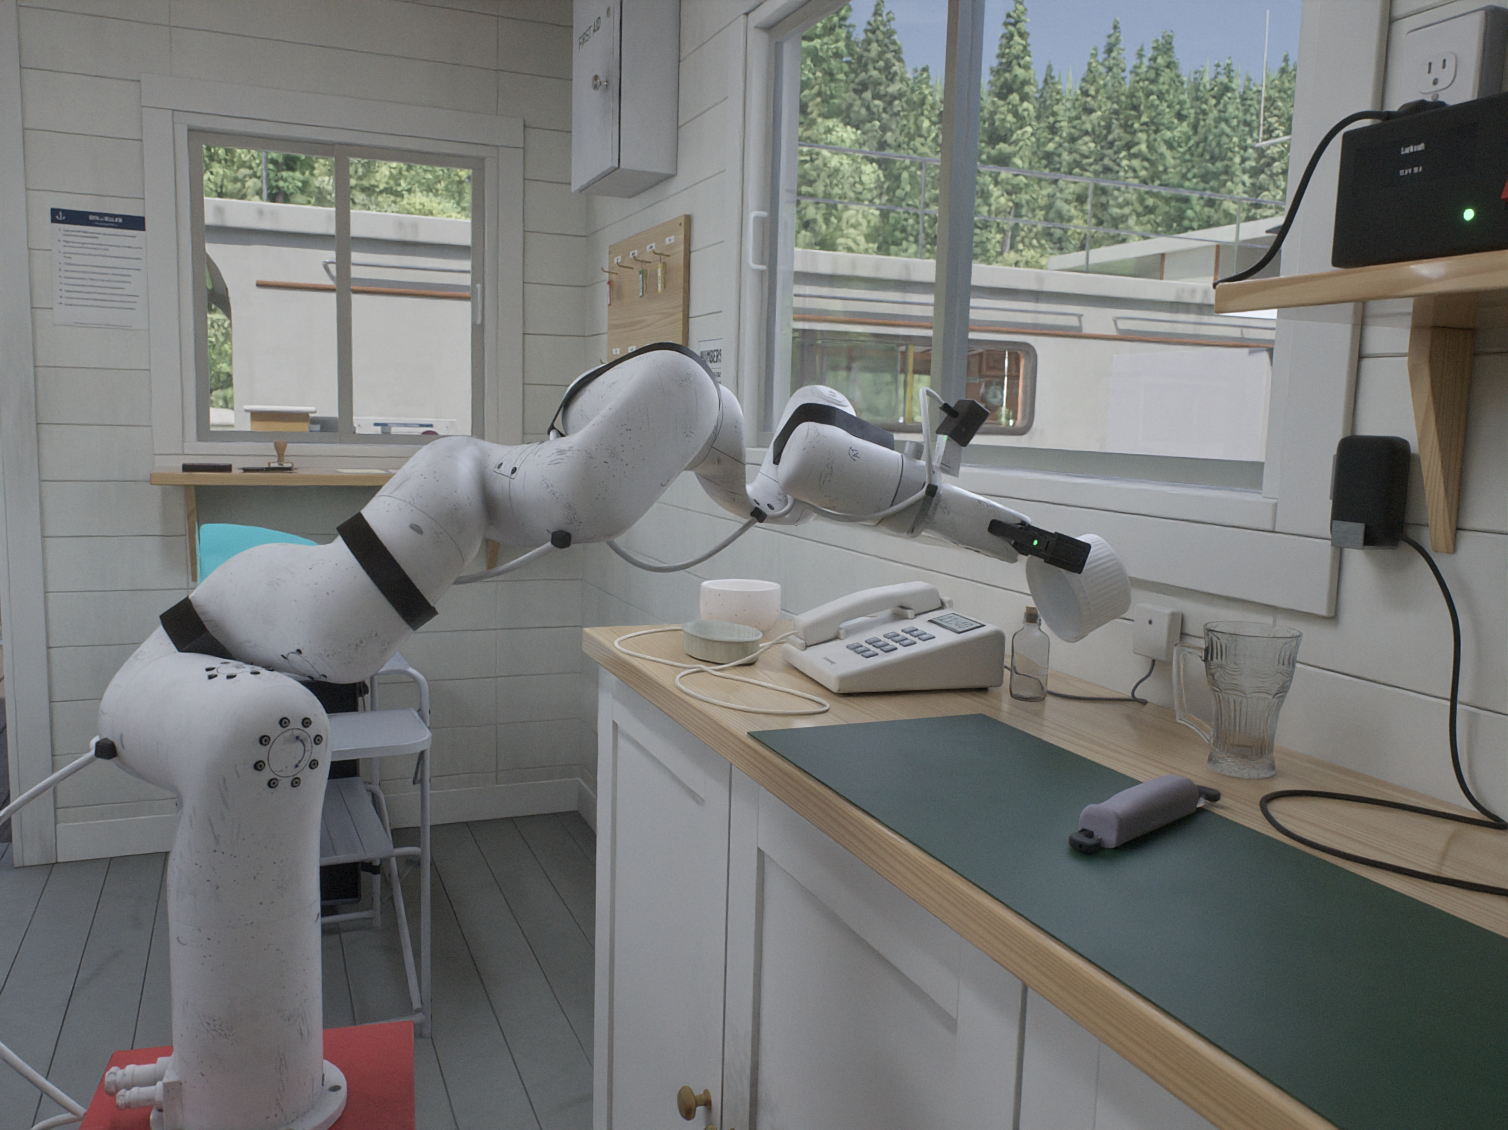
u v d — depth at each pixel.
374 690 2.712
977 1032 0.804
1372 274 0.767
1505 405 0.941
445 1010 2.427
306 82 3.126
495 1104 2.105
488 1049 2.284
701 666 1.395
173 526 3.141
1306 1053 0.578
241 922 0.782
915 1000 0.896
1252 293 0.858
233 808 0.766
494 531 0.976
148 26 2.976
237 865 0.776
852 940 0.989
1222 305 0.885
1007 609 1.568
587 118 2.830
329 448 3.250
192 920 0.781
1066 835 0.874
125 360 3.050
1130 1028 0.632
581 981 2.566
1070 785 0.995
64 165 2.947
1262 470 1.244
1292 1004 0.627
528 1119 2.064
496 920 2.858
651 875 1.490
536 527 0.941
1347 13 1.053
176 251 3.053
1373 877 0.816
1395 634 1.037
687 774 1.333
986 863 0.814
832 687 1.293
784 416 1.224
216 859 0.772
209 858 0.772
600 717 1.662
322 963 2.614
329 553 0.856
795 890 1.091
